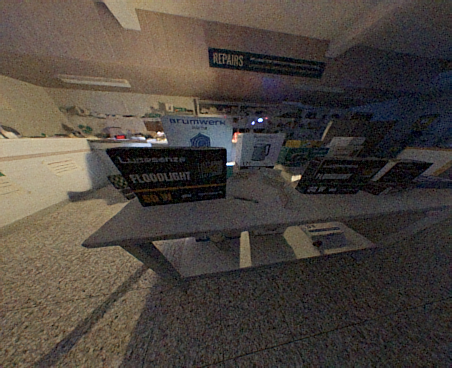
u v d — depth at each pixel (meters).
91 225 1.029
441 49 2.026
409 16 1.495
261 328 0.488
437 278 0.676
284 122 3.757
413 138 3.043
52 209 1.192
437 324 0.507
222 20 1.585
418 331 0.487
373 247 0.662
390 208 0.295
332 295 0.595
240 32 1.692
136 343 0.448
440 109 3.760
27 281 0.631
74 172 1.416
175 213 0.262
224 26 1.637
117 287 0.612
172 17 1.529
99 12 1.431
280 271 0.698
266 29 1.706
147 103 3.105
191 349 0.437
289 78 2.117
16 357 0.416
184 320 0.506
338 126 1.913
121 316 0.514
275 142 0.532
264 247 0.641
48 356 0.419
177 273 0.467
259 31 1.712
